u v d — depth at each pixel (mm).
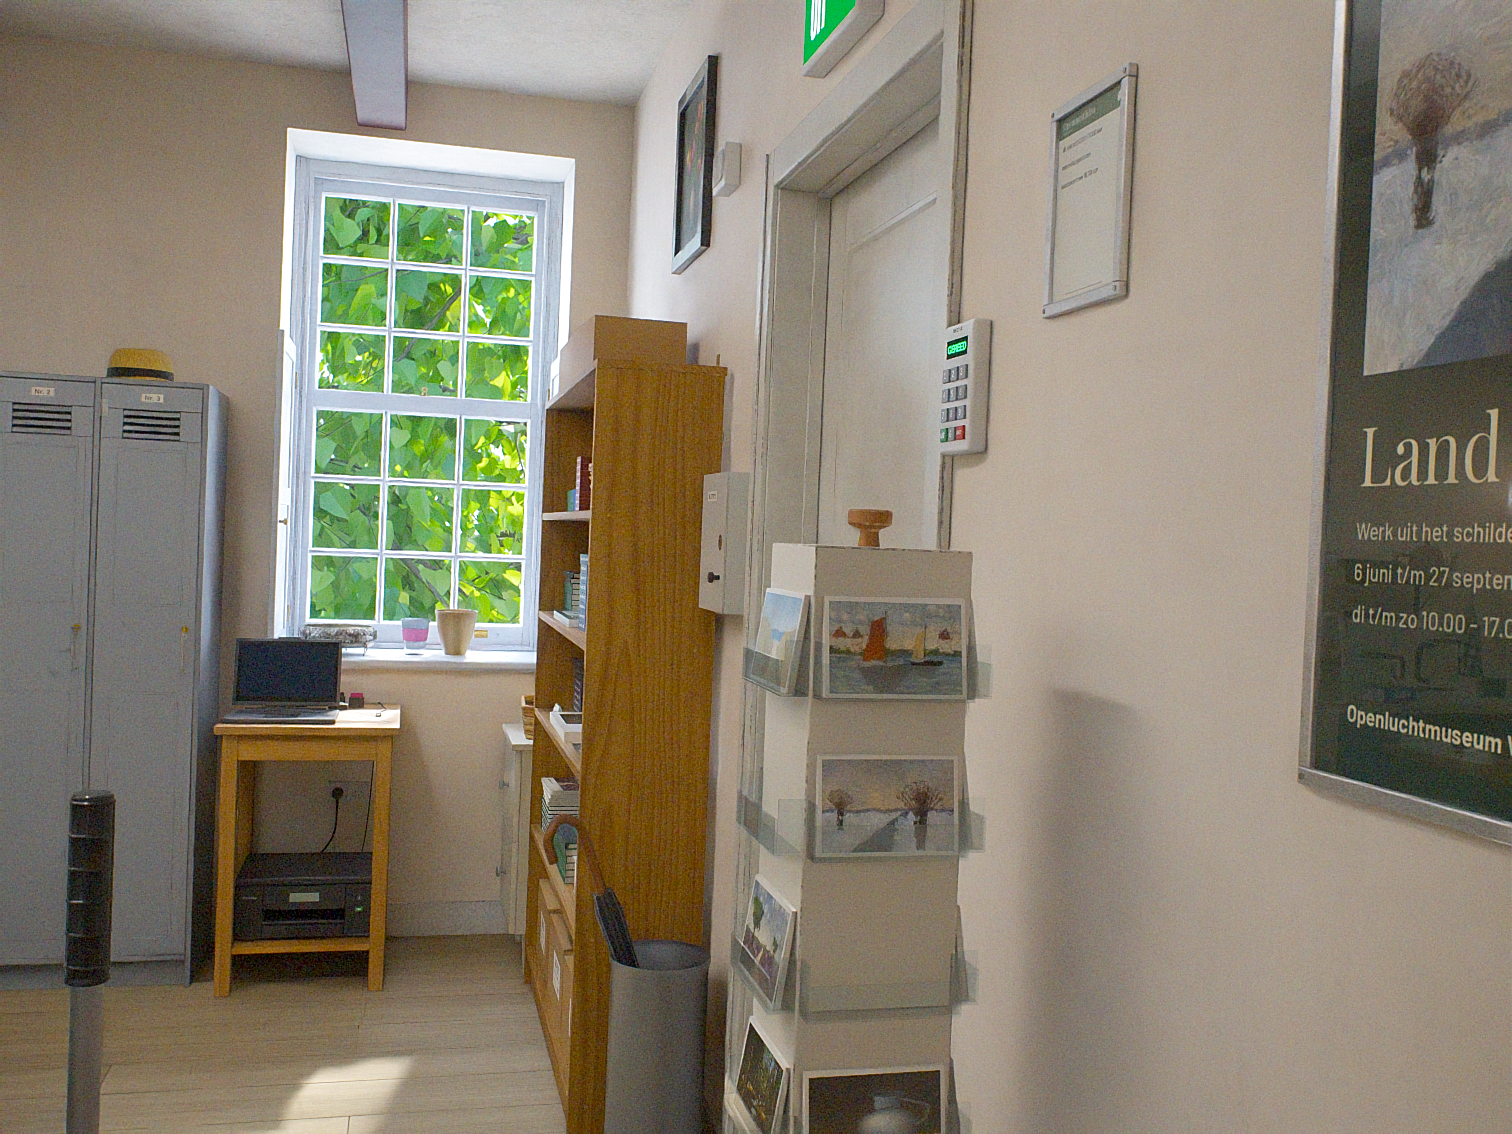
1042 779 1554
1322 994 1072
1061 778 1509
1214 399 1246
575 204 4743
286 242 4615
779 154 2752
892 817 1377
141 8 4028
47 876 3966
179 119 4424
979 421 1734
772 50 2894
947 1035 1413
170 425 4421
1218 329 1244
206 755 4251
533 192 5070
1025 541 1619
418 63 4413
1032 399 1614
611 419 3054
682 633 3108
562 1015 3444
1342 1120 1044
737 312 3124
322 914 4197
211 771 4375
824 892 1376
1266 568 1162
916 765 1389
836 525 2714
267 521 4527
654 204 4296
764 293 2829
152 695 4021
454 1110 3294
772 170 2801
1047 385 1577
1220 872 1211
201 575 4044
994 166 1746
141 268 4410
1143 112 1388
